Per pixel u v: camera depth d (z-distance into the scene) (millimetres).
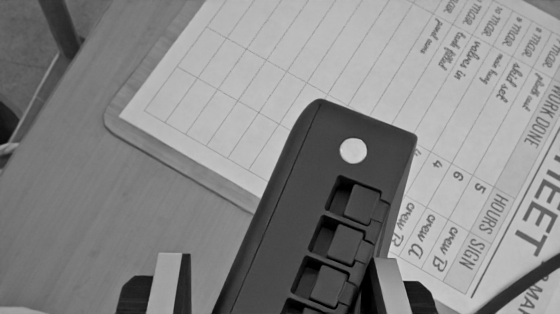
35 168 537
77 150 544
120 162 544
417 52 588
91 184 538
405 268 534
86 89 559
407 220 545
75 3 1468
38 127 547
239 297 194
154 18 582
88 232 527
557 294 538
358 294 205
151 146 547
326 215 200
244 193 542
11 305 507
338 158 203
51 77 903
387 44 588
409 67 583
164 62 567
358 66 580
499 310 526
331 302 195
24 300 509
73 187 536
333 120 206
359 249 198
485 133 572
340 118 206
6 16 1447
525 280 530
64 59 912
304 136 205
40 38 1439
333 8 593
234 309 194
